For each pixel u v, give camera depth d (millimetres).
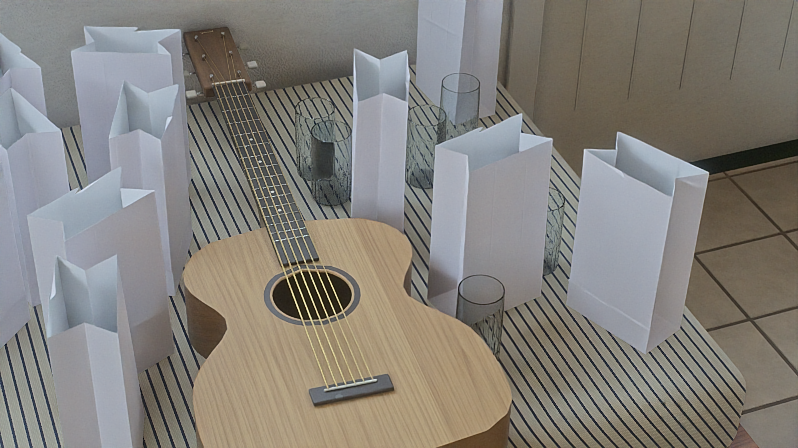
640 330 1855
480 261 1844
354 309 1774
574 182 2174
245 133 2066
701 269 2716
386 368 1690
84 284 1593
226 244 1871
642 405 1799
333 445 1588
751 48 2861
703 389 1826
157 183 1833
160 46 1975
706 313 2614
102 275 1601
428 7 2266
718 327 2585
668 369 1844
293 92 2357
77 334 1512
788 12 2841
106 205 1747
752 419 2398
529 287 1932
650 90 2825
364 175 1950
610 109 2815
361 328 1746
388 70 1977
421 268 1997
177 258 1937
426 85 2349
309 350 1712
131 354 1657
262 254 1856
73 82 2297
